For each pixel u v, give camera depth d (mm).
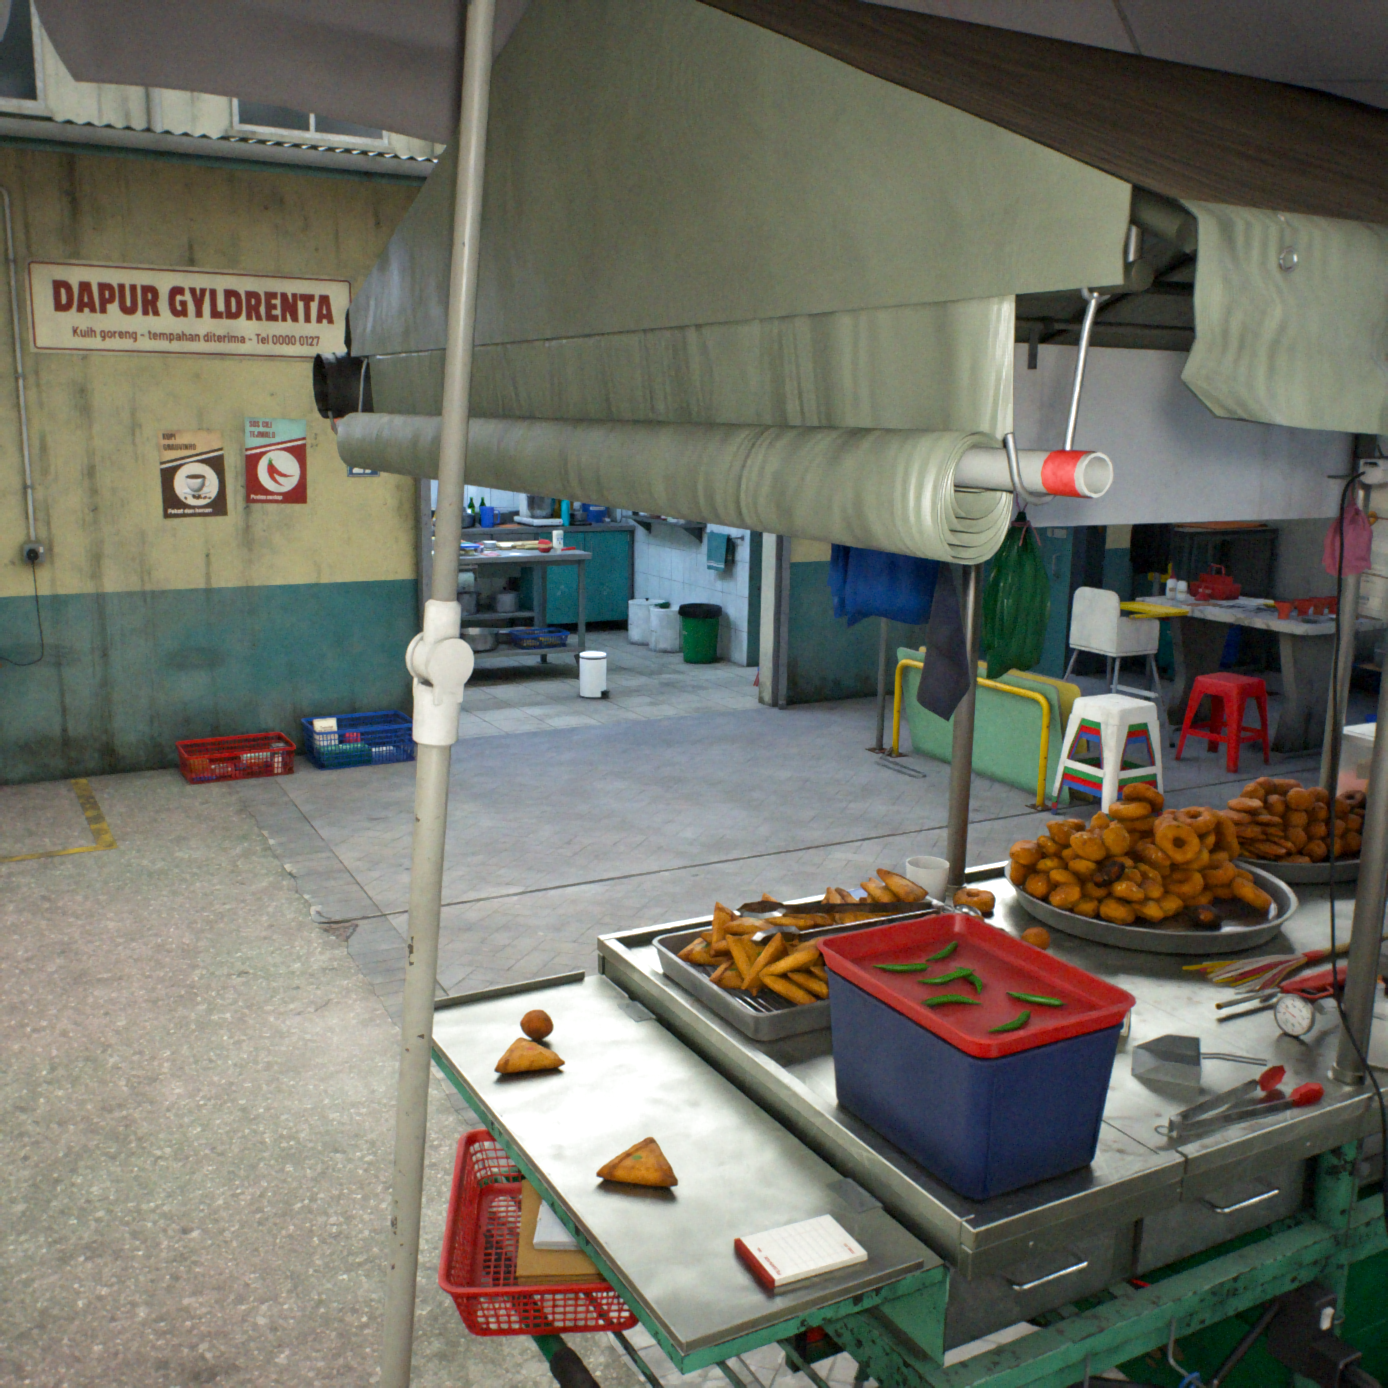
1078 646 7742
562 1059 1783
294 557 7045
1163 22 1850
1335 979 1698
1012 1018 1456
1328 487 2640
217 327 6664
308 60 2137
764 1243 1381
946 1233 1382
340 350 6964
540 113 1413
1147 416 2380
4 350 6248
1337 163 1080
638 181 1248
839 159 977
